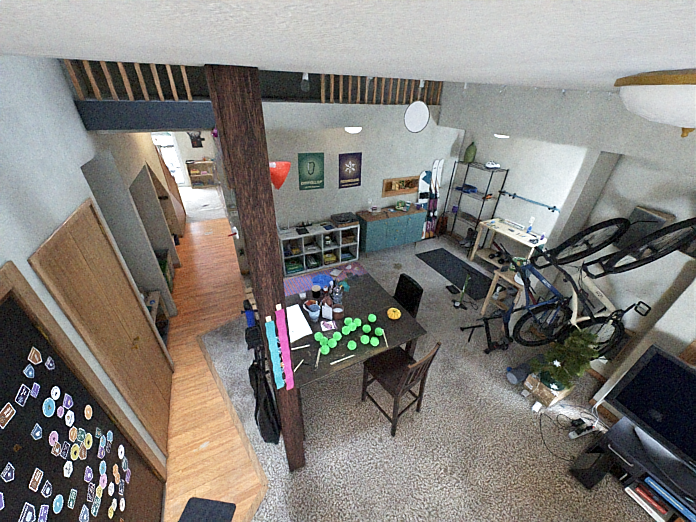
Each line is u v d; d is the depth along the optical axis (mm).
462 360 3366
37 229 1417
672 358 2035
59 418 1276
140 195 4175
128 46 523
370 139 4651
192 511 2082
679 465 2106
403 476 2321
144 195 4198
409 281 3189
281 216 4617
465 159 5224
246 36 397
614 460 2268
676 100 604
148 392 2330
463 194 5825
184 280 4621
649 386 2189
